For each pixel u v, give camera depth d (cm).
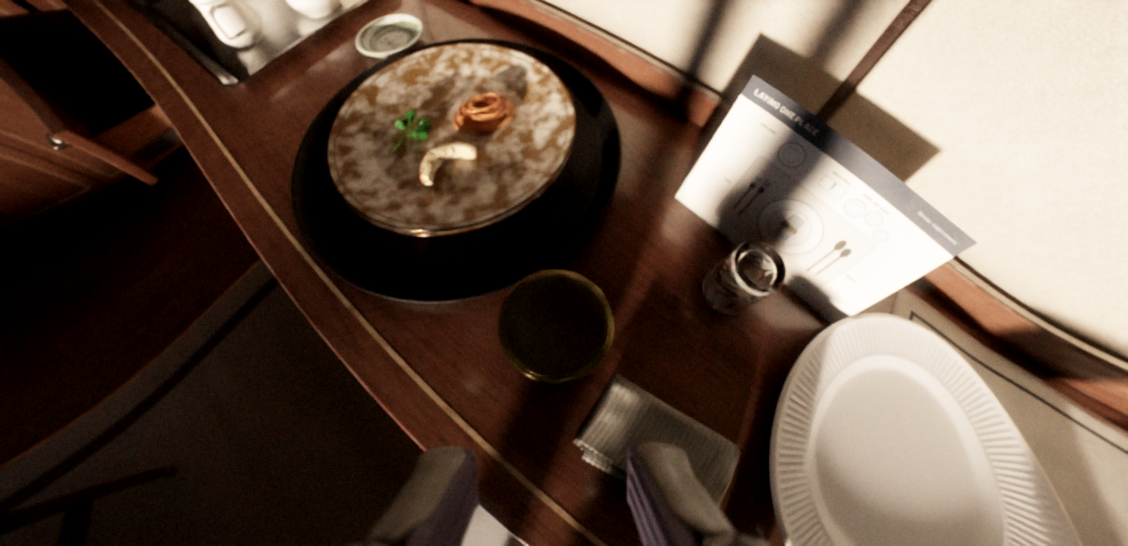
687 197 36.8
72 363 102.8
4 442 93.4
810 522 24.0
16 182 104.7
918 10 22.1
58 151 106.4
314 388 106.4
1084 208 22.8
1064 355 28.8
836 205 26.9
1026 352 30.9
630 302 32.8
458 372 29.6
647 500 6.4
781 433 26.5
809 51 29.3
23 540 84.6
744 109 28.0
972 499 25.3
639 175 38.8
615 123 38.7
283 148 38.6
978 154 24.9
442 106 39.2
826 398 28.6
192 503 88.5
